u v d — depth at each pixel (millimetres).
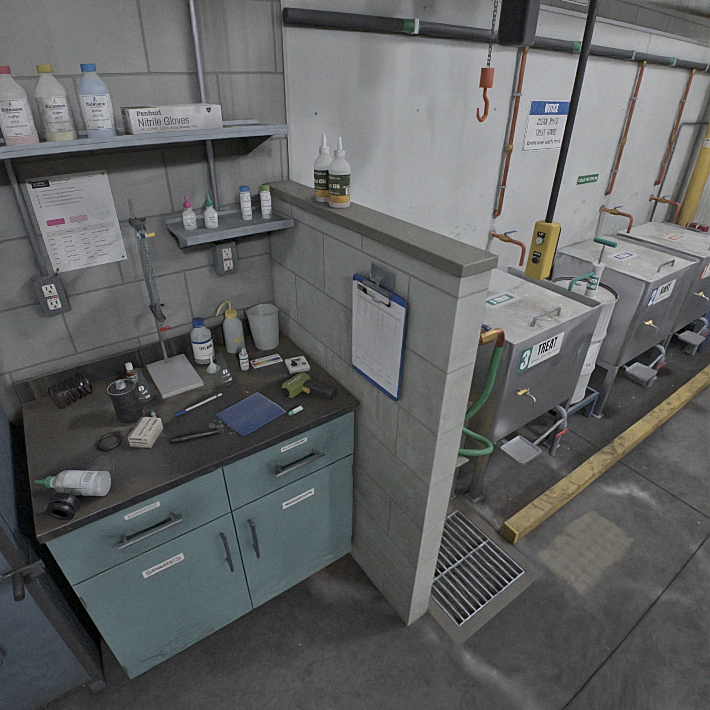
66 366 1485
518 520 2064
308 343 1697
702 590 1836
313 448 1464
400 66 1696
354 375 1475
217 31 1303
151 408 1433
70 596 1390
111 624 1296
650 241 2920
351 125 1692
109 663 1581
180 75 1302
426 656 1634
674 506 2223
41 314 1372
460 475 2404
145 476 1191
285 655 1631
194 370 1591
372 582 1885
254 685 1541
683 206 3459
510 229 2539
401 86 1738
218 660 1608
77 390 1420
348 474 1644
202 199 1505
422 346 1137
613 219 3187
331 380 1580
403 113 1799
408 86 1755
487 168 2215
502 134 2170
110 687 1514
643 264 2539
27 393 1430
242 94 1426
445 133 1967
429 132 1915
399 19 1568
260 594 1667
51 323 1400
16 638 1143
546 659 1621
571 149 2540
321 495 1607
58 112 1048
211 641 1665
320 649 1652
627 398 2994
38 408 1420
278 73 1460
